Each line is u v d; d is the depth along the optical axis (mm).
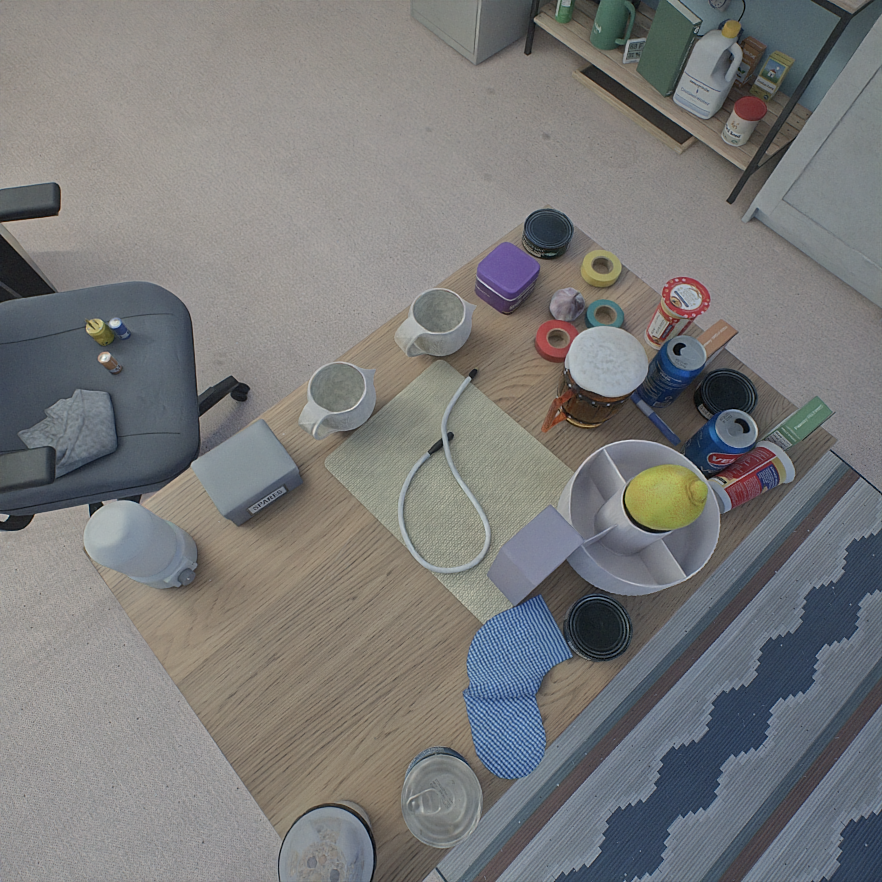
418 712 774
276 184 2071
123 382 1261
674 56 1928
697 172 2102
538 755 753
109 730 1445
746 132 1910
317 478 889
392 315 1878
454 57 2309
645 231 2006
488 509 871
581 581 836
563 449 908
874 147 1589
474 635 809
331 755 755
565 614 814
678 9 1848
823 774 1416
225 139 2147
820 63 1597
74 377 1270
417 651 801
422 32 2360
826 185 1738
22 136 2144
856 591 1570
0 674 1490
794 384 1798
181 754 1427
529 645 801
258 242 1980
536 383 949
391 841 721
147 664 1500
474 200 2050
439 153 2128
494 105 2216
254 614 817
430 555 846
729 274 1944
